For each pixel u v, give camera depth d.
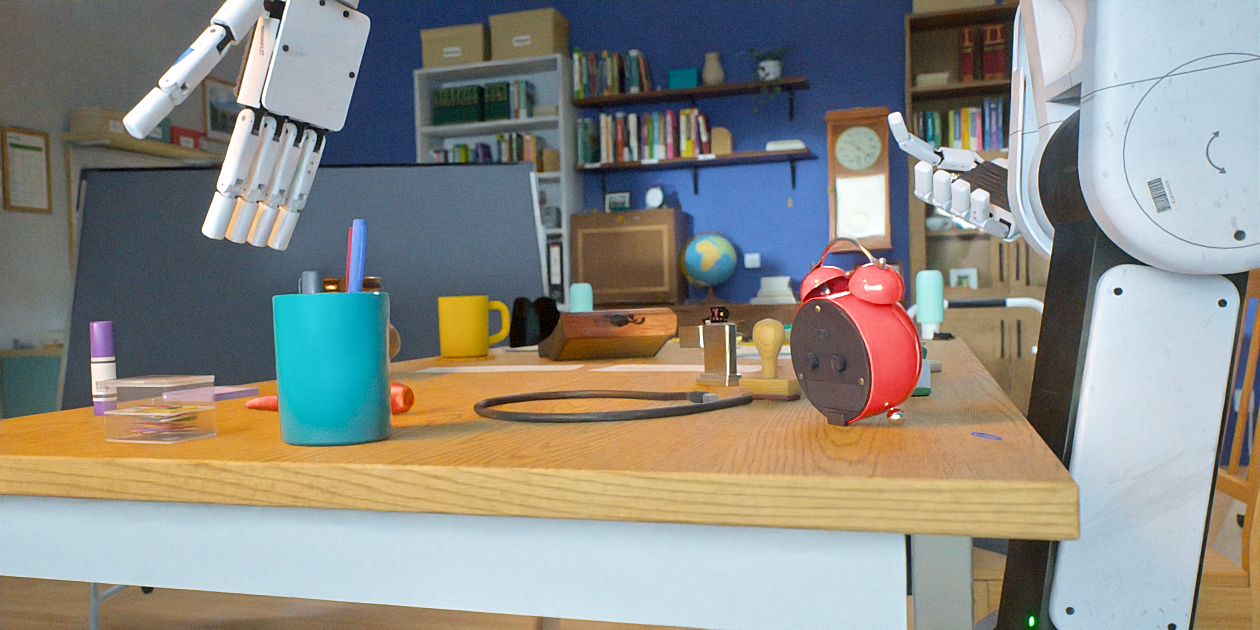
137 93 5.122
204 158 5.346
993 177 1.053
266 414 0.958
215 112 5.672
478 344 1.715
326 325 0.719
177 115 5.396
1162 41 0.712
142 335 2.673
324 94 0.740
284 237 0.773
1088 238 0.794
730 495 0.566
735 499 0.566
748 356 1.541
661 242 5.290
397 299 2.788
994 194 1.029
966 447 0.631
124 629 2.884
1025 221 0.902
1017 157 0.902
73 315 2.682
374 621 2.885
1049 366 0.842
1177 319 0.766
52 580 3.440
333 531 0.708
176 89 0.642
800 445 0.661
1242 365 4.735
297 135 0.745
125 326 2.681
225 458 0.684
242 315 2.725
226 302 2.738
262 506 0.727
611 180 5.686
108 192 2.860
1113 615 0.779
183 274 2.765
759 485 0.561
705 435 0.722
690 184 5.543
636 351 1.631
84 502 0.779
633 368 1.393
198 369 2.644
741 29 5.424
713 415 0.839
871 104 5.224
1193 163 0.712
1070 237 0.831
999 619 0.886
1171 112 0.713
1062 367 0.813
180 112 5.419
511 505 0.609
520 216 2.946
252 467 0.668
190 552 0.748
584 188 5.739
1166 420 0.769
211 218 0.719
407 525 0.690
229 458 0.684
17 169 4.417
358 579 0.703
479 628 2.794
